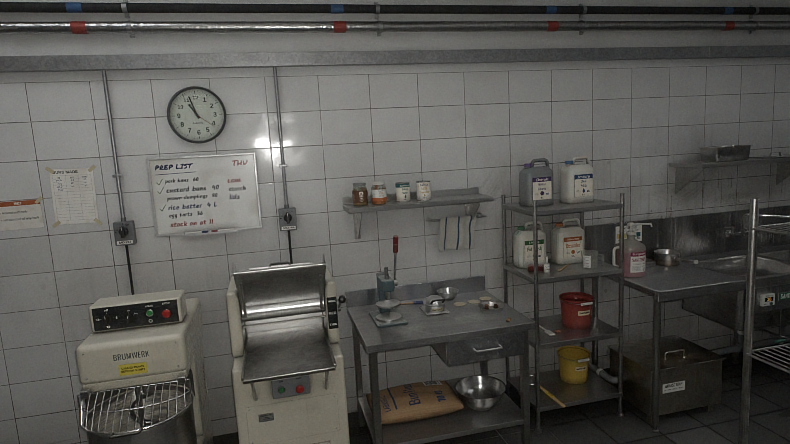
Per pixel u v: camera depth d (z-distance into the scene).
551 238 3.399
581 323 3.279
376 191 3.005
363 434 3.255
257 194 3.013
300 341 2.724
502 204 3.369
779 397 3.420
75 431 2.957
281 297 2.688
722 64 3.660
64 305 2.859
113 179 2.836
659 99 3.576
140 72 2.799
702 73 3.630
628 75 3.496
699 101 3.654
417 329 2.776
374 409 2.674
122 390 2.555
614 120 3.515
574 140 3.463
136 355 2.327
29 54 2.668
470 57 3.169
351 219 3.176
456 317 2.930
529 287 3.526
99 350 2.289
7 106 2.675
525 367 2.853
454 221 3.246
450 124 3.246
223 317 3.070
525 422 2.898
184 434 2.352
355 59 3.009
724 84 3.685
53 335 2.865
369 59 3.028
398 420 2.881
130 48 2.773
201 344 2.956
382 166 3.179
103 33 2.699
